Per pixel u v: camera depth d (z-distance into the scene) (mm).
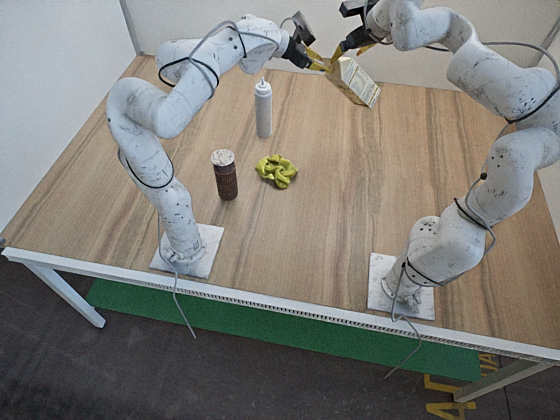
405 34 784
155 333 1931
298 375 1811
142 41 1873
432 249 800
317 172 1438
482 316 1095
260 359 1855
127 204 1340
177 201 960
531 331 1069
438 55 1639
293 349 1885
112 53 1721
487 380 1464
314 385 1784
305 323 1729
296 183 1404
